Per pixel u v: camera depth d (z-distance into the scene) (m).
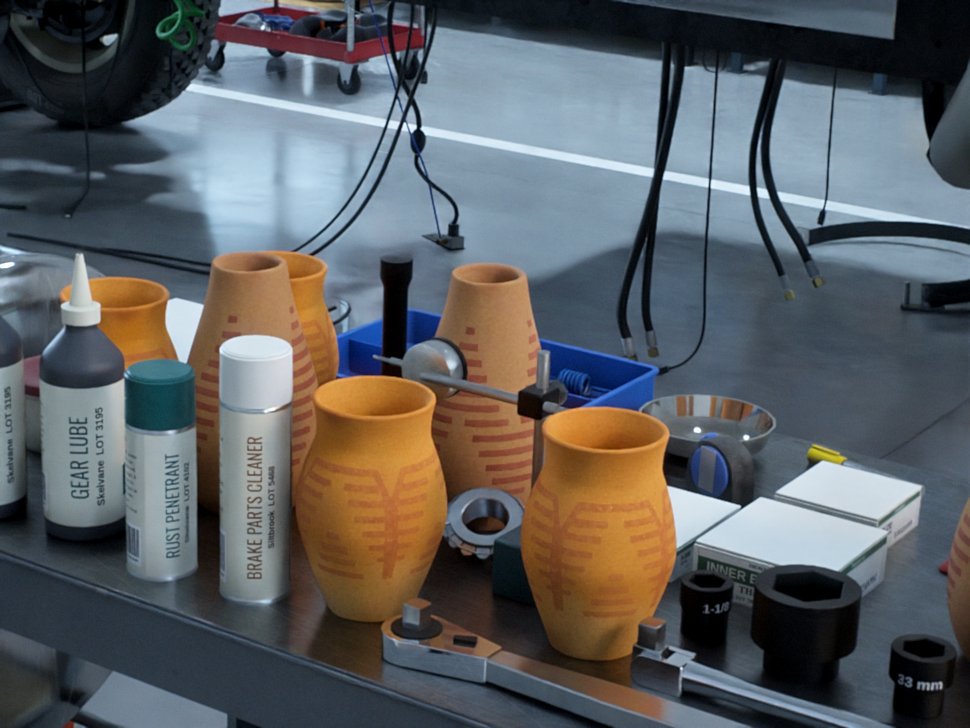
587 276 5.947
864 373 5.239
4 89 7.764
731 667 1.848
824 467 2.189
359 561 1.862
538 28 9.656
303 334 2.109
